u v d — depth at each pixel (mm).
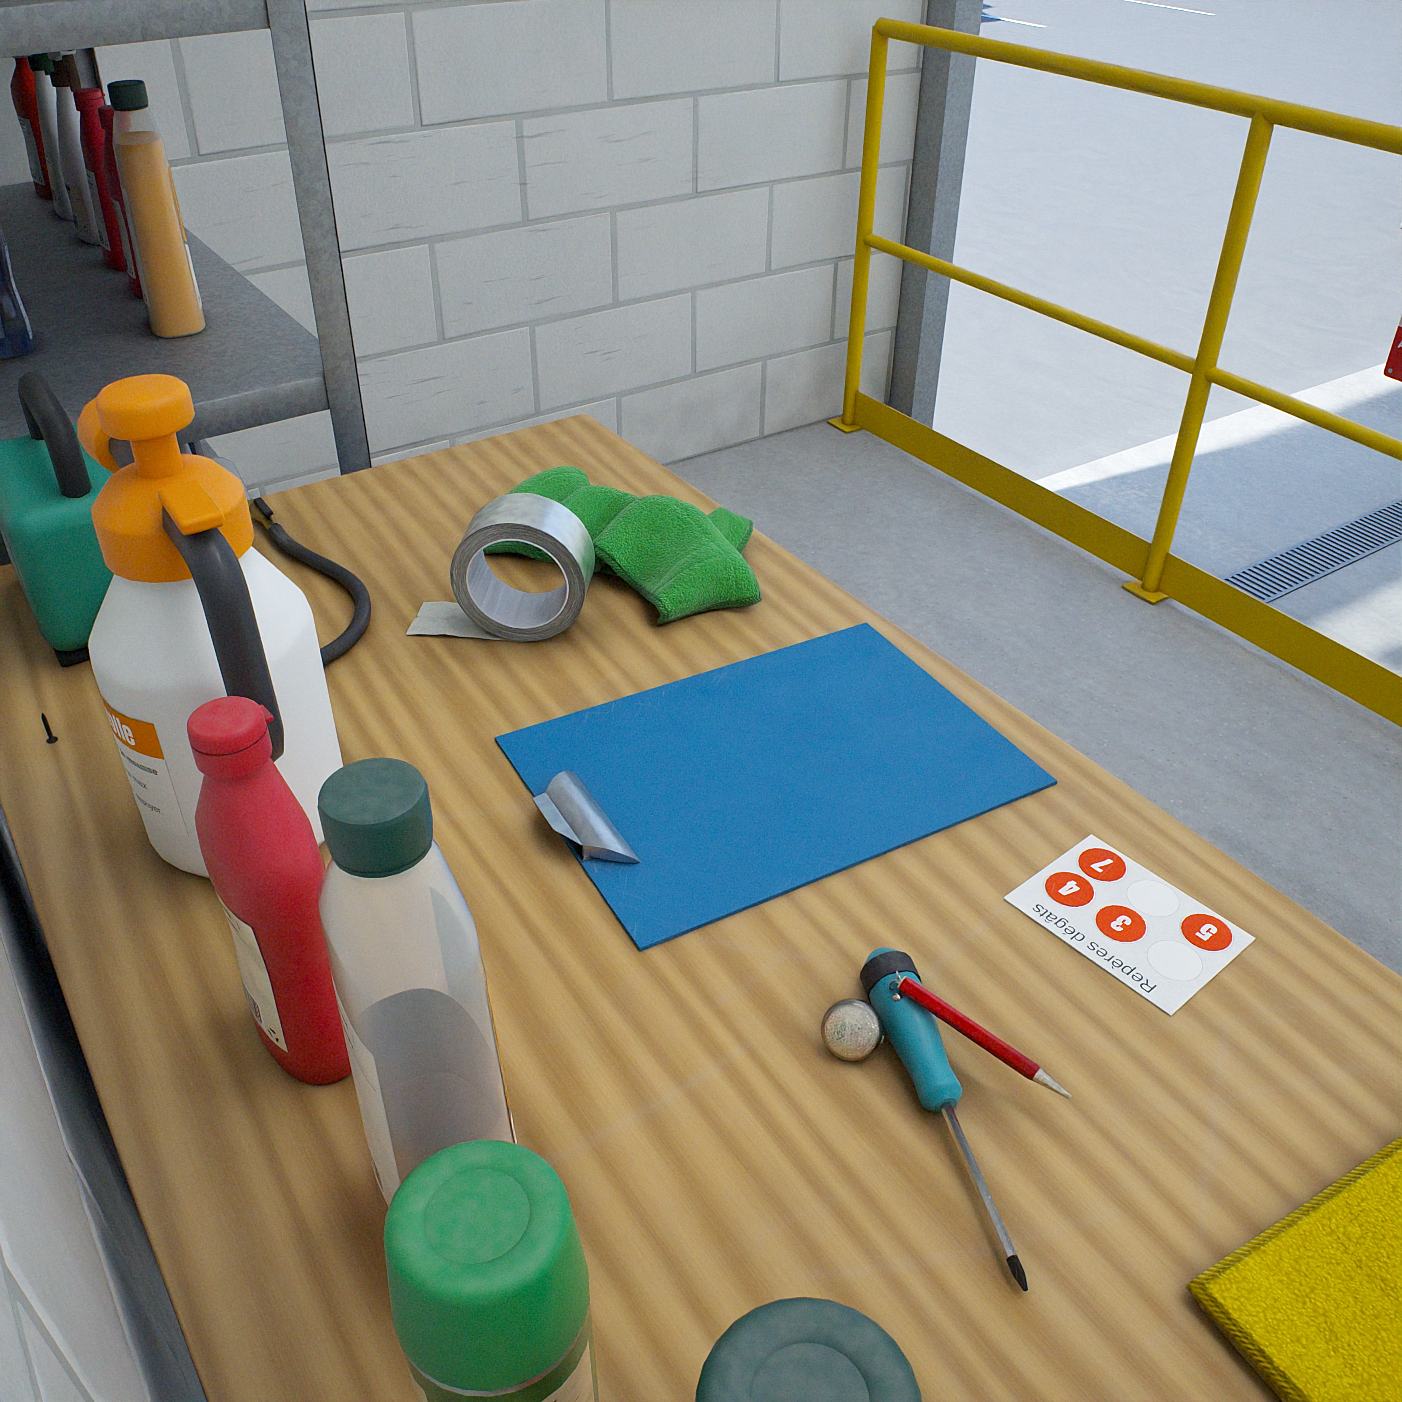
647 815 819
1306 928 746
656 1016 690
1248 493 4541
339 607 1026
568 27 2557
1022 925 747
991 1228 588
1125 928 743
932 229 3269
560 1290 374
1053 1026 686
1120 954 727
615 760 865
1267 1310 543
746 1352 341
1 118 2075
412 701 923
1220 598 2649
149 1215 586
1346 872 2077
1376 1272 556
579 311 2919
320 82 2342
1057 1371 532
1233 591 2615
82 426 743
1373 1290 549
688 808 825
